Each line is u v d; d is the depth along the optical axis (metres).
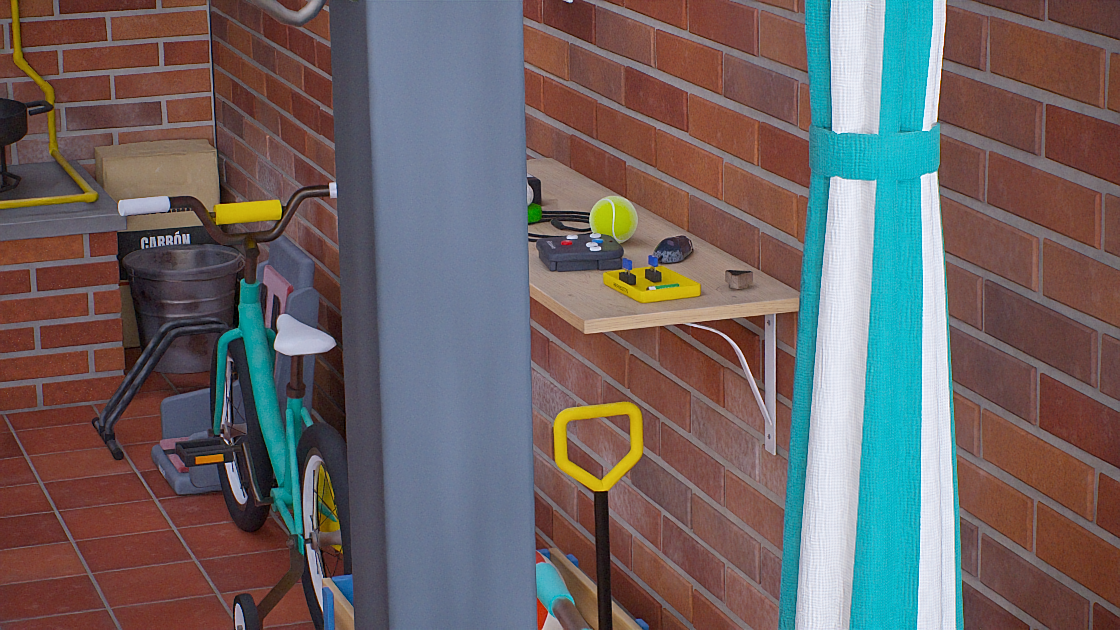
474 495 1.753
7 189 6.273
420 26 1.672
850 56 1.727
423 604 1.759
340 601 4.033
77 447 5.936
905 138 1.738
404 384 1.721
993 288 2.987
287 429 4.829
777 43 3.483
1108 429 2.782
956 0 3.017
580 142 4.243
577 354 4.379
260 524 5.270
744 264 3.638
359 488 1.797
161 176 6.669
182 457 4.913
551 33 4.344
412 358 1.719
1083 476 2.839
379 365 1.717
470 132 1.698
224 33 6.679
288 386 4.842
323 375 6.034
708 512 3.877
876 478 1.774
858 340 1.769
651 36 3.909
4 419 6.160
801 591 1.816
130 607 4.964
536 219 3.902
